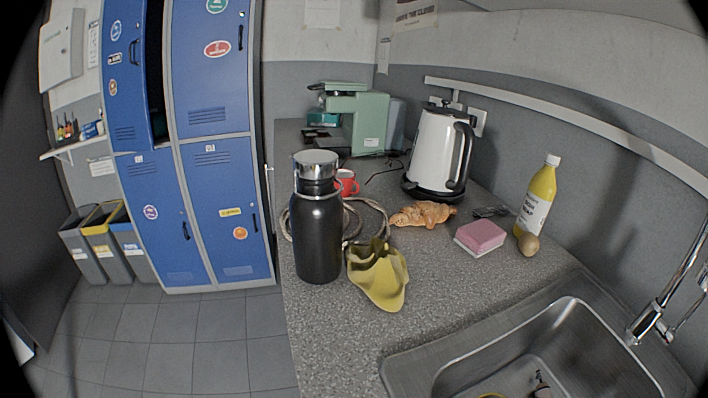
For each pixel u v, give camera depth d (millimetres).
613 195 357
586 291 350
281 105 1393
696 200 169
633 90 267
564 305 351
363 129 795
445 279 389
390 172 767
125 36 509
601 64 319
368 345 281
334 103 722
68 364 520
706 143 133
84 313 853
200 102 847
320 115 1218
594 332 295
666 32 143
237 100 905
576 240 455
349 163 807
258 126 1207
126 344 839
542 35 437
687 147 178
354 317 317
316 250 328
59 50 475
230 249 1230
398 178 731
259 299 1347
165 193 960
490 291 366
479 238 440
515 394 339
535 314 317
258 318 1231
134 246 1093
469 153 496
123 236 1037
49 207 783
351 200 595
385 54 1272
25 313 376
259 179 1131
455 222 544
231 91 877
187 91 802
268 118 1404
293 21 1158
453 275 398
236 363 972
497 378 376
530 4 407
